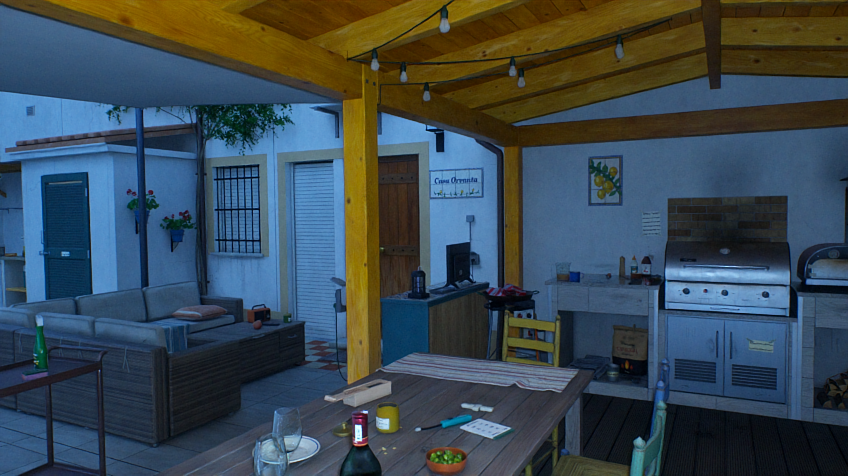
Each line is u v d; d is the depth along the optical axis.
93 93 4.311
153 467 3.408
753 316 4.113
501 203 5.500
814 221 4.516
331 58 2.798
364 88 3.054
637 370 4.813
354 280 3.124
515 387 2.409
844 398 4.189
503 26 3.210
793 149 4.559
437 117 3.841
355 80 2.982
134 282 6.759
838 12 3.226
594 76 3.917
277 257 7.021
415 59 3.543
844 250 3.974
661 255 5.035
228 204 7.489
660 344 4.434
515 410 2.121
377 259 3.184
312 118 6.691
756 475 3.269
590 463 2.359
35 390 4.221
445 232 5.976
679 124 4.725
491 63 3.390
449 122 4.010
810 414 4.007
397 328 4.442
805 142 4.520
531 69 4.107
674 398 4.404
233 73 3.243
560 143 5.179
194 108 7.380
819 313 3.958
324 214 6.795
